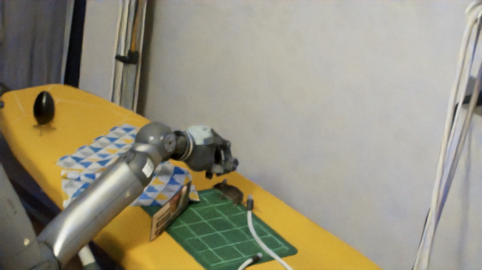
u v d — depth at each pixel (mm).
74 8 2606
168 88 2813
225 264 1796
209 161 1797
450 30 2063
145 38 2841
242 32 2538
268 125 2543
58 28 2709
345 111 2338
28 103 2357
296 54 2415
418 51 2139
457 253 2178
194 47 2690
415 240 2263
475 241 2133
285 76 2459
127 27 2529
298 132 2469
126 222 1889
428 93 2145
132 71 2514
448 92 2104
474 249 2140
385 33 2196
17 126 2219
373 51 2234
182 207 1939
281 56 2454
